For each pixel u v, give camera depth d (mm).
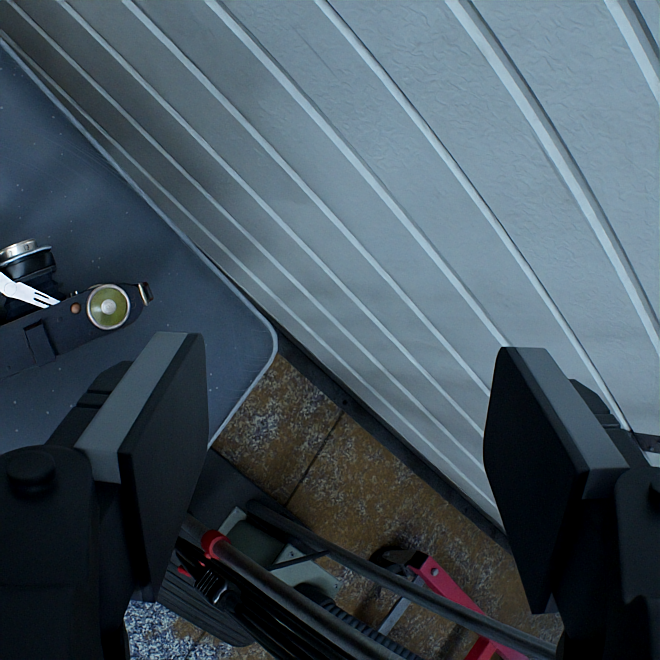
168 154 759
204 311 462
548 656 506
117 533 60
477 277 604
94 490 55
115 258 420
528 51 350
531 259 529
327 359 1084
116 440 62
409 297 730
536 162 429
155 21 525
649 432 654
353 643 510
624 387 610
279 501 1114
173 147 728
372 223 630
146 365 80
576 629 58
